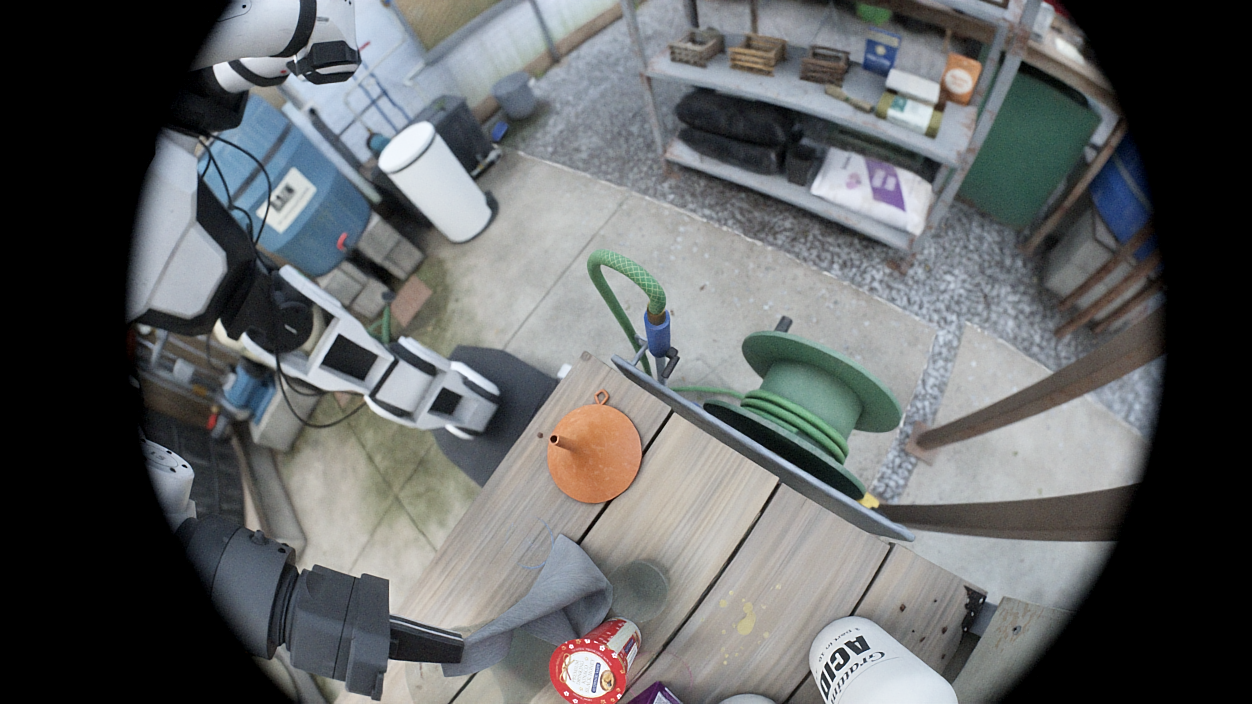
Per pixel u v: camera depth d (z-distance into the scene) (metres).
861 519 0.429
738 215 1.615
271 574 0.140
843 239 1.456
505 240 1.856
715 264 1.531
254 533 0.159
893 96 0.933
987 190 1.259
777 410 0.606
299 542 1.292
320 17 0.239
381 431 1.524
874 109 0.980
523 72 2.228
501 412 1.255
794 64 1.150
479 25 2.024
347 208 1.475
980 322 1.174
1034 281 1.166
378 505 1.363
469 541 0.422
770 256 1.493
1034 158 0.989
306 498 1.448
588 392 0.481
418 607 0.389
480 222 1.891
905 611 0.290
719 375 1.329
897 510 0.784
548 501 0.428
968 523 0.470
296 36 0.228
